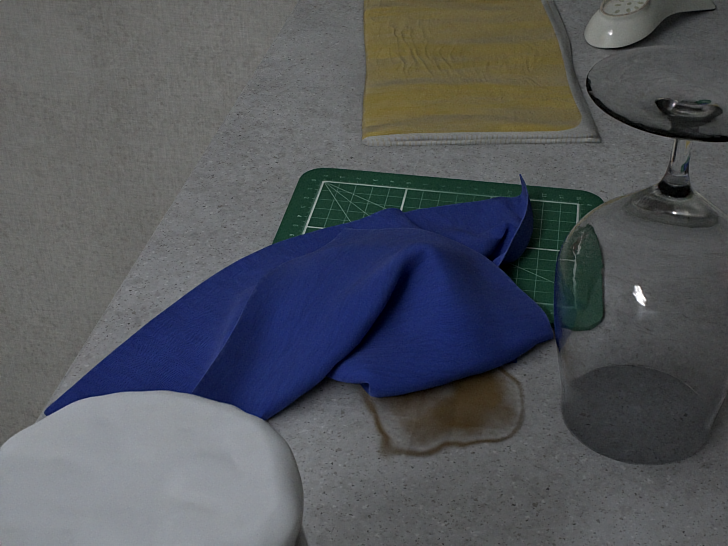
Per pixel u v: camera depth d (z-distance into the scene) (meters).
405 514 0.511
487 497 0.519
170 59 1.140
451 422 0.556
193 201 0.712
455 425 0.555
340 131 0.781
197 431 0.324
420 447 0.544
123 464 0.314
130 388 0.574
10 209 1.281
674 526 0.505
